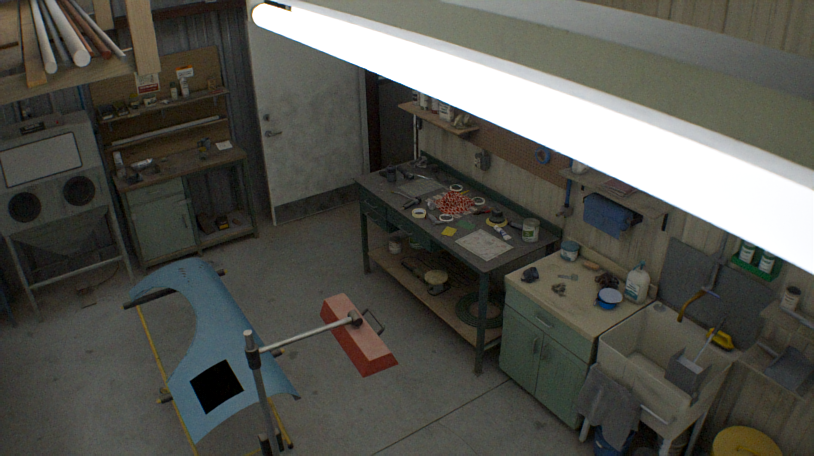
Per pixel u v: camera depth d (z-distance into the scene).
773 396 2.868
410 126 6.789
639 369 2.881
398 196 4.438
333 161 5.895
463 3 0.518
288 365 4.166
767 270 2.640
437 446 3.531
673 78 0.361
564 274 3.600
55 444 3.468
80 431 3.579
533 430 3.614
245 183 5.379
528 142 3.858
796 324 2.517
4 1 3.982
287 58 5.172
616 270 3.540
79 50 1.869
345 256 5.380
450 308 4.359
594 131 0.441
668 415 2.802
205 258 5.382
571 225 3.840
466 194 4.446
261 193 6.063
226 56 5.260
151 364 4.159
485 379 4.018
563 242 3.751
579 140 0.450
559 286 3.495
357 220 5.940
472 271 4.762
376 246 5.516
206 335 3.084
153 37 2.071
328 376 4.070
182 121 5.202
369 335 2.214
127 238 5.380
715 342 2.995
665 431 2.856
